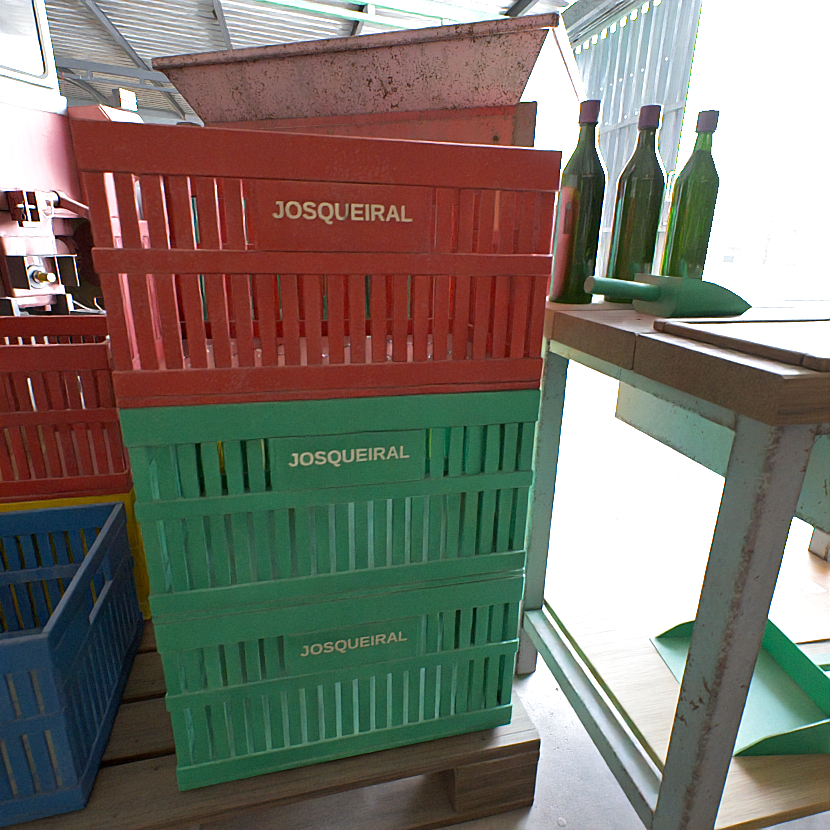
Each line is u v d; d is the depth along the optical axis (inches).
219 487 25.11
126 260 21.31
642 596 44.54
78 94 445.44
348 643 29.37
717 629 23.10
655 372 23.27
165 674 27.45
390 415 25.91
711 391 20.25
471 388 26.48
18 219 105.30
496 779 33.73
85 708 29.86
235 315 22.95
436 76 52.07
